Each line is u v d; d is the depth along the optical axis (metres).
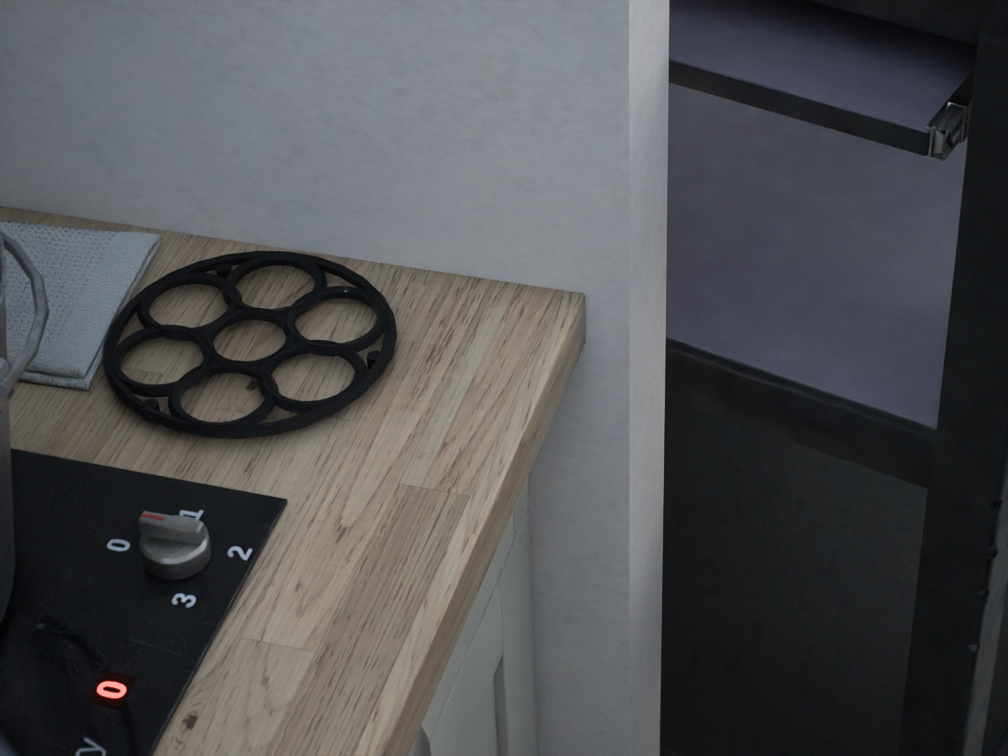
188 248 1.450
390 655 1.164
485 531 1.246
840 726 2.057
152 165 1.438
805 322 1.756
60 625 1.182
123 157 1.441
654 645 1.691
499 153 1.353
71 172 1.462
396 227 1.411
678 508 2.294
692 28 1.539
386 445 1.293
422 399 1.324
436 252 1.414
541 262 1.395
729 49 1.516
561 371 1.368
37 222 1.479
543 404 1.335
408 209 1.400
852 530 2.258
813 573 2.213
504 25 1.295
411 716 1.155
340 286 1.390
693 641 2.148
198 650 1.165
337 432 1.303
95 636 1.175
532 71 1.309
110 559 1.221
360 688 1.146
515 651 1.548
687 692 2.097
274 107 1.381
